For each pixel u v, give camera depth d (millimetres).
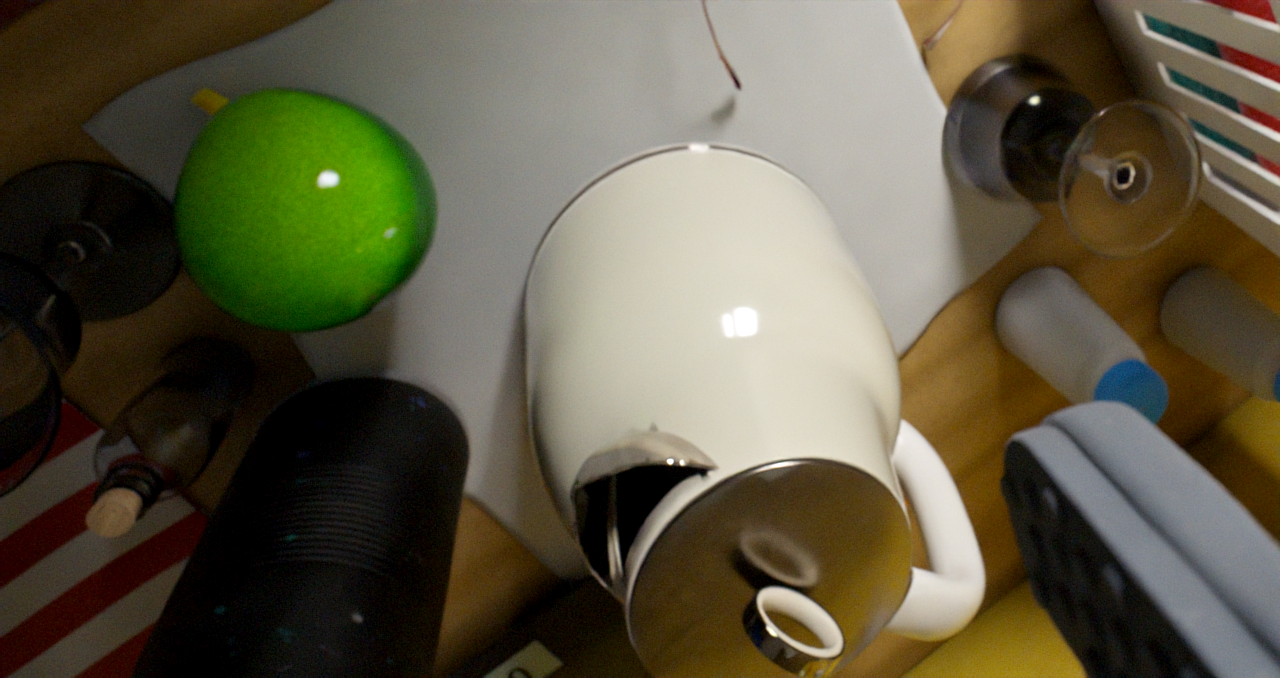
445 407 422
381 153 329
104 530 300
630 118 430
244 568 296
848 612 272
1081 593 60
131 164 361
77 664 398
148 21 352
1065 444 65
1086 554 58
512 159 415
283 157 308
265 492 334
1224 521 55
